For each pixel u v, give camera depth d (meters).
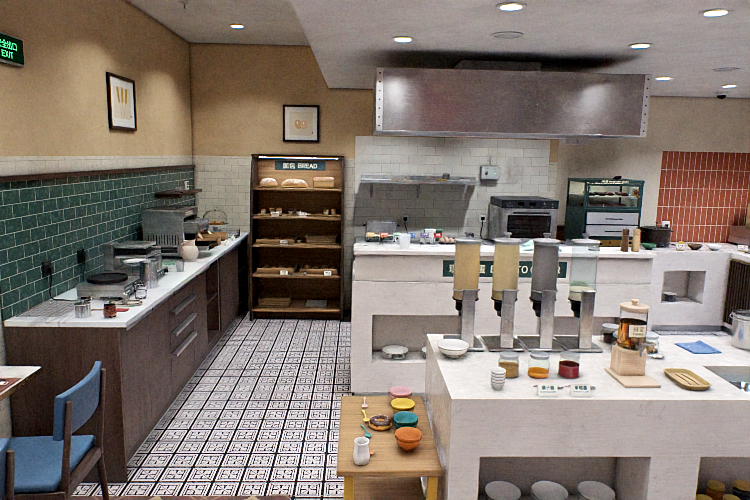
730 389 2.337
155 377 3.568
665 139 6.521
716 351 2.771
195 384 4.478
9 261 3.012
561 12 2.848
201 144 6.352
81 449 2.573
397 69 3.900
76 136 3.733
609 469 2.573
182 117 5.983
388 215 6.546
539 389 2.231
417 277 4.124
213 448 3.517
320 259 6.580
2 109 2.953
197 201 6.449
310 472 3.274
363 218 6.542
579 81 3.954
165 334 3.745
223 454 3.450
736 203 6.667
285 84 6.281
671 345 2.879
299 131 6.356
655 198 6.625
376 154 6.432
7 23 2.985
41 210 3.311
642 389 2.320
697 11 2.778
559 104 3.974
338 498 3.032
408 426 2.532
